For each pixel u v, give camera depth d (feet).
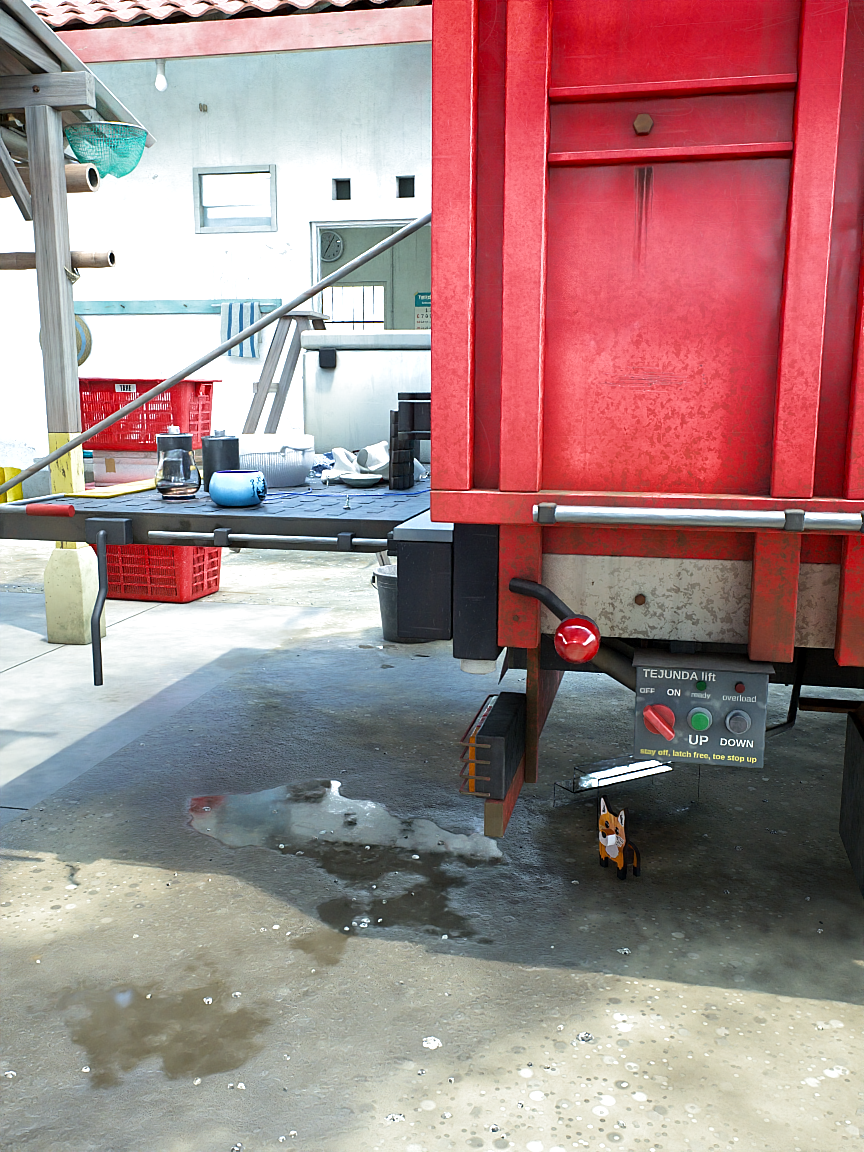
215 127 24.197
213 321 25.010
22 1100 4.914
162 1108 4.857
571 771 9.059
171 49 19.944
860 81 4.784
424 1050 5.275
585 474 5.350
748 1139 4.672
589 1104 4.888
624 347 5.202
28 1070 5.126
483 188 5.215
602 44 4.986
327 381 10.605
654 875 7.151
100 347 25.741
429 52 22.912
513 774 6.677
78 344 25.640
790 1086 5.023
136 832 7.815
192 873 7.164
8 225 25.701
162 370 25.500
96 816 8.102
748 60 4.866
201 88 24.112
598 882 7.048
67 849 7.532
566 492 5.272
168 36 19.914
